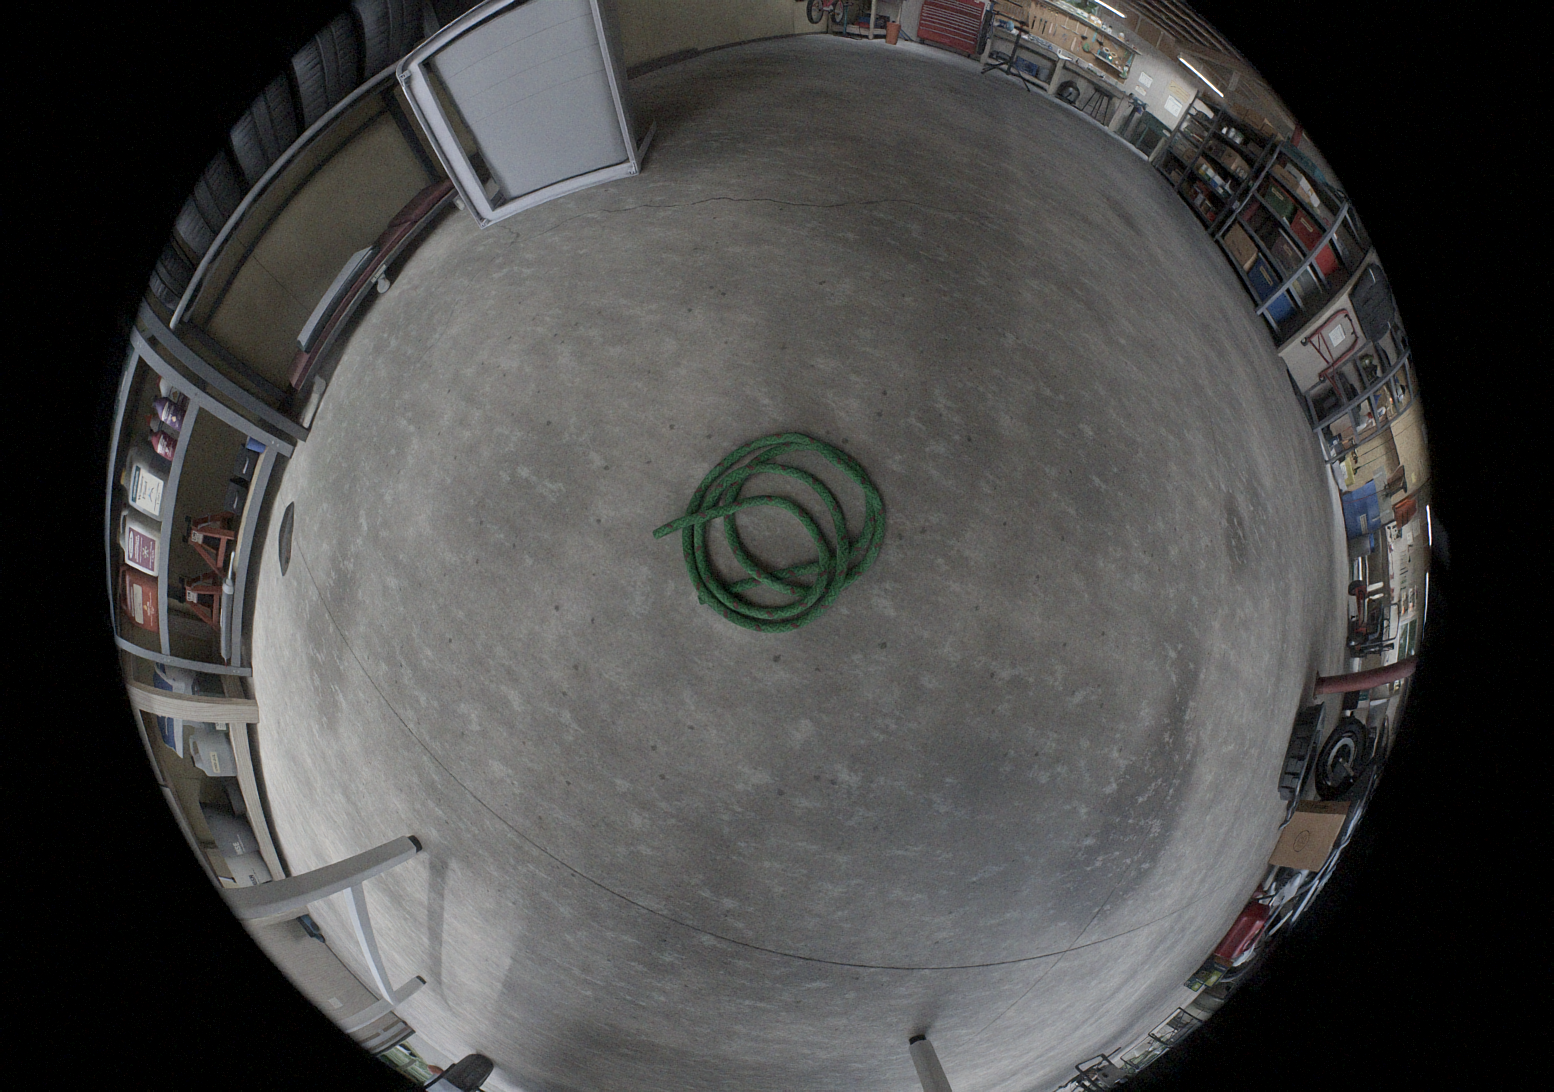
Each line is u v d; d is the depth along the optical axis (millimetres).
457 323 586
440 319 596
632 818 382
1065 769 376
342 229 488
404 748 383
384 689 407
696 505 468
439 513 482
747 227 609
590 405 516
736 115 808
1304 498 464
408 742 387
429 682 417
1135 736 374
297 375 482
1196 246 875
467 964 227
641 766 401
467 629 440
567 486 487
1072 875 314
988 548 460
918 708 415
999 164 758
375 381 570
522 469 495
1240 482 481
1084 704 400
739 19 1186
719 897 350
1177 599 426
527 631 441
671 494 482
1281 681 317
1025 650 426
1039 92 1852
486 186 794
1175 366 557
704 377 521
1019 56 1791
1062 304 575
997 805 373
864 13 1801
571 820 376
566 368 534
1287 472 493
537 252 625
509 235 660
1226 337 635
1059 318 564
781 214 620
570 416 513
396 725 392
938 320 548
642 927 327
